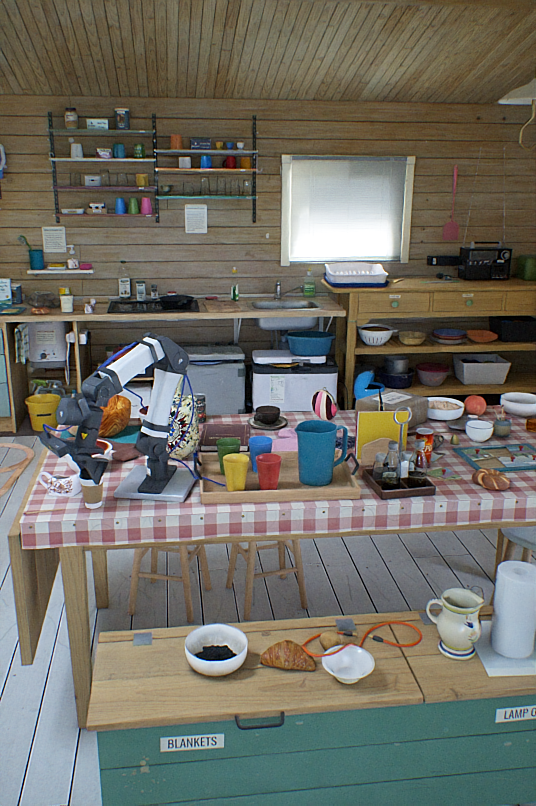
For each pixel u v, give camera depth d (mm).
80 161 4919
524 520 2207
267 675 1878
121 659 1934
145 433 2194
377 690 1827
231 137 4998
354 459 2282
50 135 4843
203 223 5140
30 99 4769
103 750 1749
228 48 4172
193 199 5085
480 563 3305
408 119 5109
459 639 1909
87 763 2187
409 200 5253
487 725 1877
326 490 2146
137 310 4790
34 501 2134
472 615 1902
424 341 5281
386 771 1879
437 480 2299
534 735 1907
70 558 2131
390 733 1844
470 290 5021
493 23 3959
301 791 1864
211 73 4508
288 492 2136
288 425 2773
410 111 5094
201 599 3044
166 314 4708
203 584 3124
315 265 5331
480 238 5427
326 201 5161
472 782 1928
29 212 4975
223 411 4942
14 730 2312
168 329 5334
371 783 1886
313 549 3415
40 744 2257
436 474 2328
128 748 1757
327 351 4932
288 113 4997
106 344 5316
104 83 4614
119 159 4781
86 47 4109
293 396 4943
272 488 2183
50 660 2640
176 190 5053
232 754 1801
